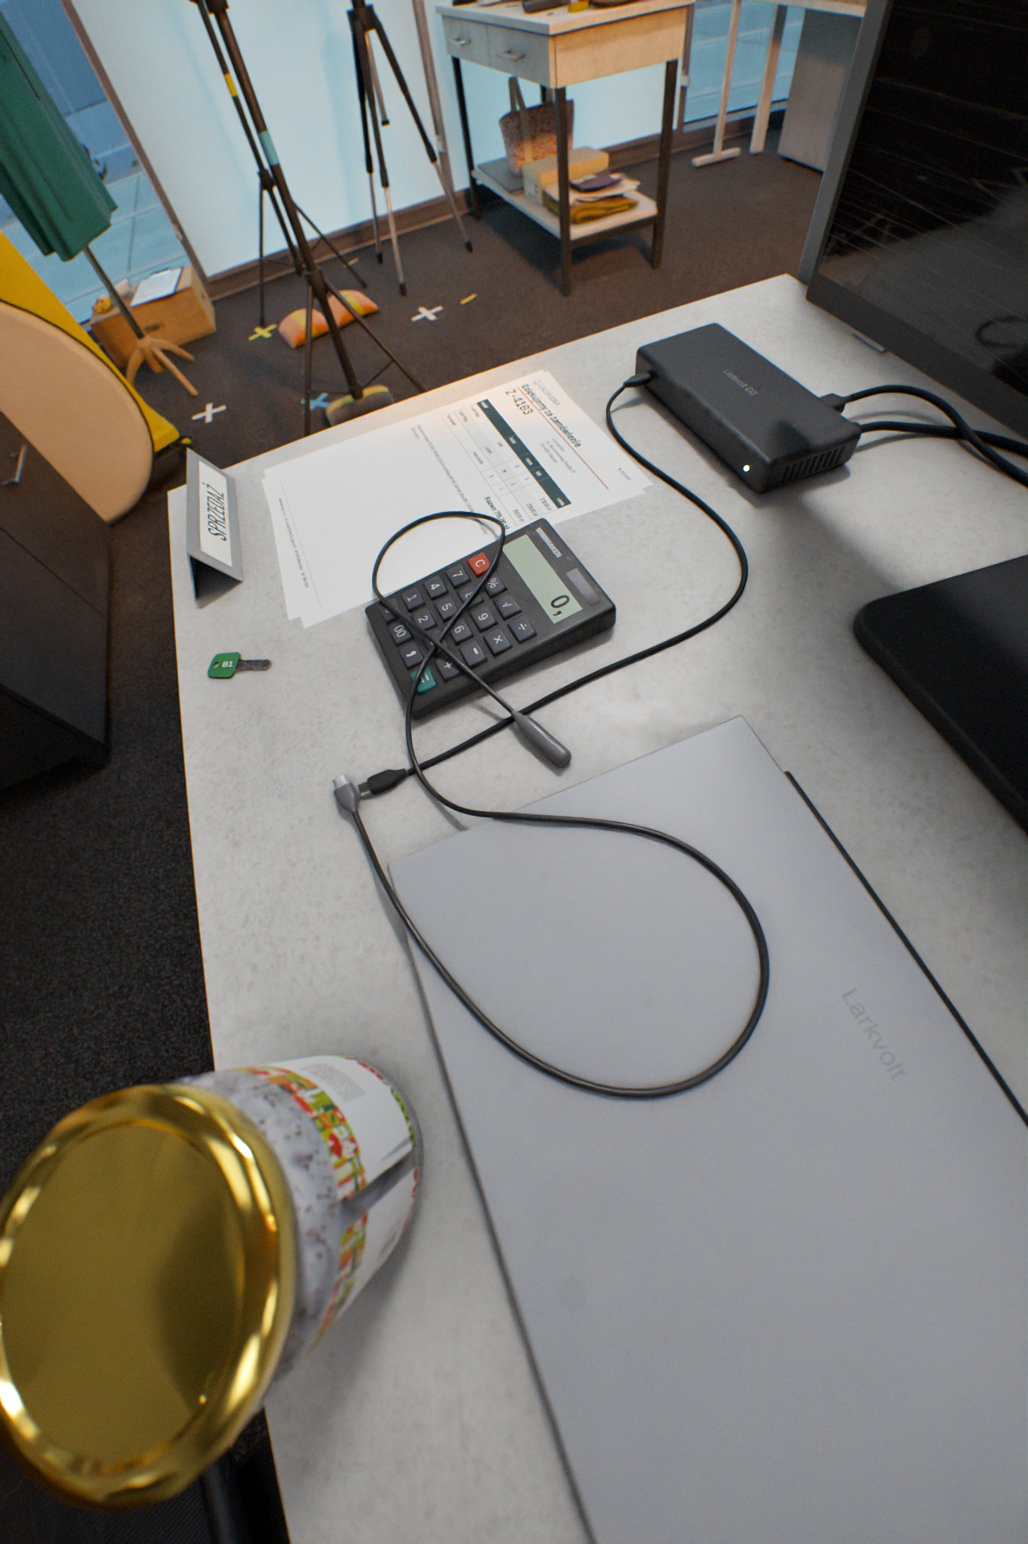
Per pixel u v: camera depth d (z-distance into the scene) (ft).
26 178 4.626
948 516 1.174
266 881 0.992
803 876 0.814
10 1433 0.330
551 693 1.082
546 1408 0.617
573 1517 0.565
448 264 7.740
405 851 0.983
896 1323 0.569
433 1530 0.573
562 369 1.646
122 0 5.467
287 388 6.623
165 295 7.164
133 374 6.754
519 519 1.344
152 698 4.491
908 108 0.750
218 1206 0.389
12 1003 3.420
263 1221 0.380
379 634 1.181
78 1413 0.337
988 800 0.880
